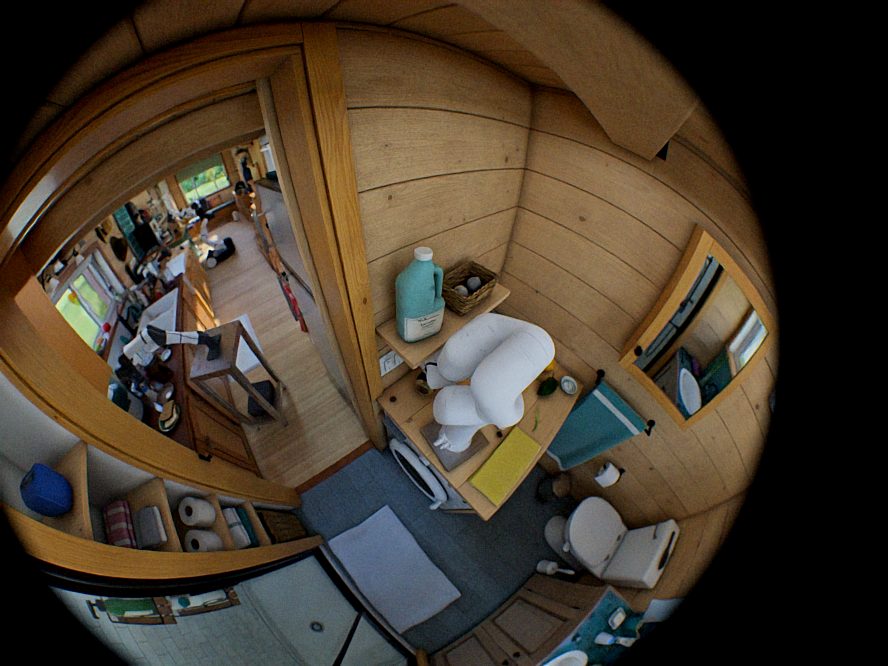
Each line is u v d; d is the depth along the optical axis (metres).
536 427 0.789
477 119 0.415
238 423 1.743
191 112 0.381
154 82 0.091
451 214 0.591
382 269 0.570
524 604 0.601
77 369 0.359
